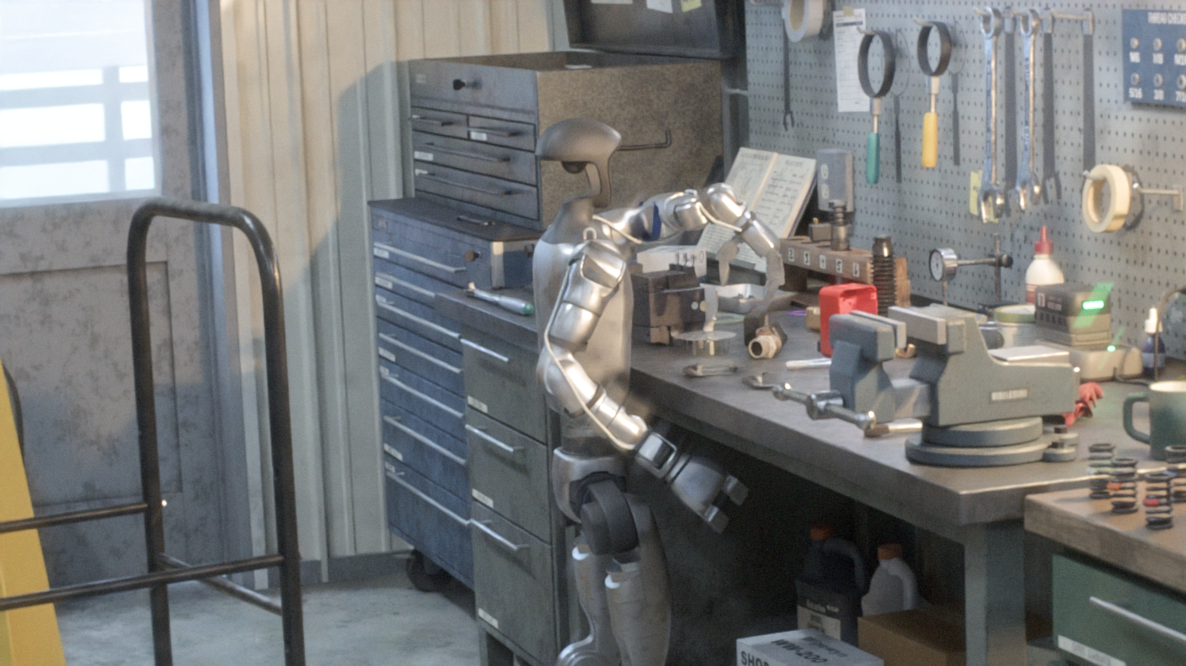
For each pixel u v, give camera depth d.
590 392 4.363
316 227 6.996
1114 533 3.211
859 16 5.336
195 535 7.159
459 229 6.085
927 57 5.000
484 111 6.237
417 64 6.744
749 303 5.191
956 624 4.655
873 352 3.563
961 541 3.593
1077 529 3.297
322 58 6.940
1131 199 4.410
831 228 5.133
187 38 6.982
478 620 5.761
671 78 5.956
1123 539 3.192
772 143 5.816
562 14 7.138
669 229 4.724
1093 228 4.418
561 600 5.220
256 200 6.936
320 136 6.969
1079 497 3.397
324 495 7.082
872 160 5.204
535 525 5.299
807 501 5.363
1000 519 3.488
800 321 5.068
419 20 7.010
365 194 7.024
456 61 6.853
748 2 5.870
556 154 4.470
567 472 4.543
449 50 7.051
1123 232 4.444
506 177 6.111
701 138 5.997
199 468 7.140
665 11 6.372
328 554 7.110
